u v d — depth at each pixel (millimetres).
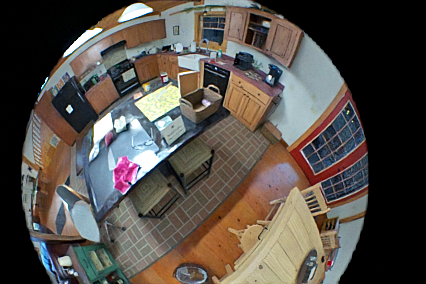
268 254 533
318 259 388
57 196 1251
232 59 1265
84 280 317
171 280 1040
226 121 1863
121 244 1165
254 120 1488
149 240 1223
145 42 1292
